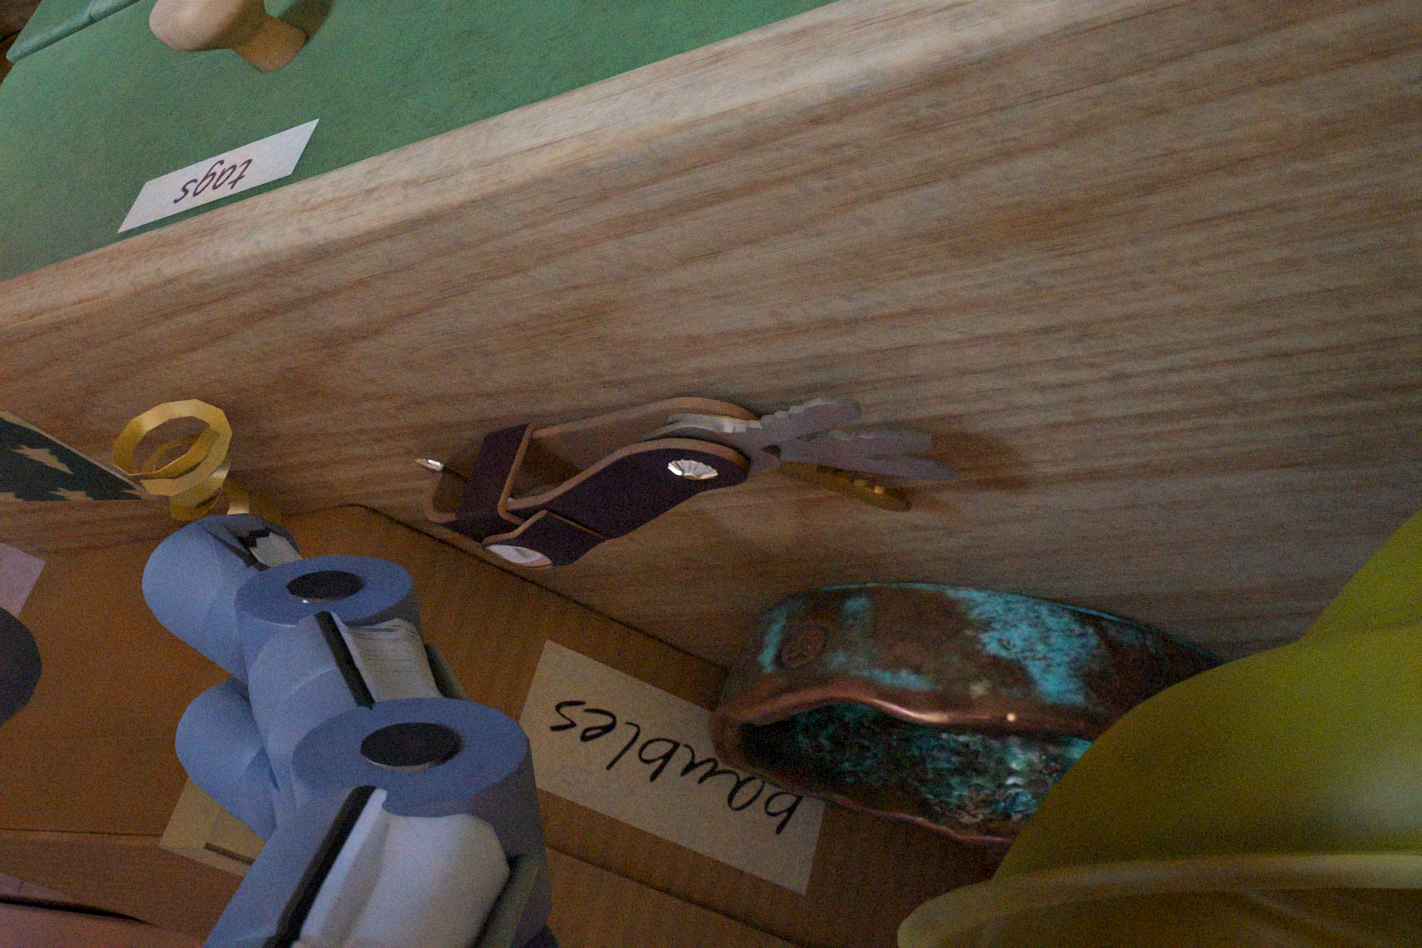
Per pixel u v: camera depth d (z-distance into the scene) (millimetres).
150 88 570
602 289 382
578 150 341
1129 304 337
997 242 329
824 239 343
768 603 521
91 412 522
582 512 426
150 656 559
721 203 341
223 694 204
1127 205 310
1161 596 448
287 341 445
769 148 321
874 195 326
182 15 488
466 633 534
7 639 206
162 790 495
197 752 201
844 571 485
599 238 364
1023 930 325
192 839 469
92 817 512
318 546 530
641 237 359
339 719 154
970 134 303
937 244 335
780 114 312
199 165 497
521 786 145
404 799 141
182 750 203
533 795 147
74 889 610
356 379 454
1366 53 263
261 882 133
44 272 488
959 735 551
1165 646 463
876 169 319
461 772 144
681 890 543
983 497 424
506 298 396
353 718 154
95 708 562
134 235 497
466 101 414
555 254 374
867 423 406
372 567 185
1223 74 274
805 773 539
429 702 156
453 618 534
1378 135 278
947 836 539
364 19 488
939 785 547
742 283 365
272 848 139
